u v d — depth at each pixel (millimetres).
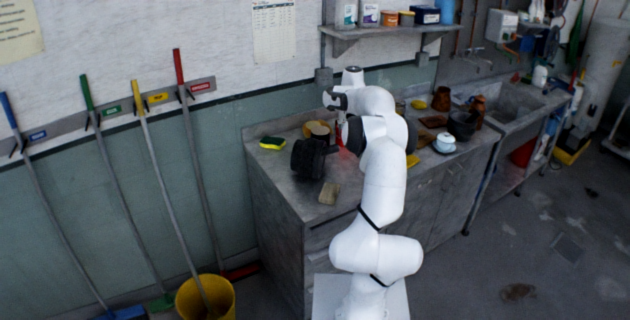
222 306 1831
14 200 1124
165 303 1767
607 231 2182
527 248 2142
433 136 1677
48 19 906
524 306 1741
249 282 1999
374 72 1860
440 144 1567
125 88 1219
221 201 1769
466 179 1814
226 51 1373
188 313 1658
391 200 821
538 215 2422
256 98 1567
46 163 1155
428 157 1546
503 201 2589
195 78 1363
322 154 1392
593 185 2717
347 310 1000
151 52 1206
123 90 1219
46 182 1189
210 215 1688
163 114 1366
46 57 969
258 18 1364
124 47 1136
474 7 1994
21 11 836
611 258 1947
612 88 3207
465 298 1857
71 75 1064
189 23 1228
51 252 1342
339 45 1575
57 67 1014
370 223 832
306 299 1562
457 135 1636
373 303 942
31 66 947
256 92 1551
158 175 1354
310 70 1640
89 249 1466
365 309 960
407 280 2004
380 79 1911
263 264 2109
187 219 1710
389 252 834
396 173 818
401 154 828
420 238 1875
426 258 2144
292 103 1687
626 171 2914
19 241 1213
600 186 2698
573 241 2140
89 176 1303
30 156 1096
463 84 2336
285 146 1614
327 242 1390
